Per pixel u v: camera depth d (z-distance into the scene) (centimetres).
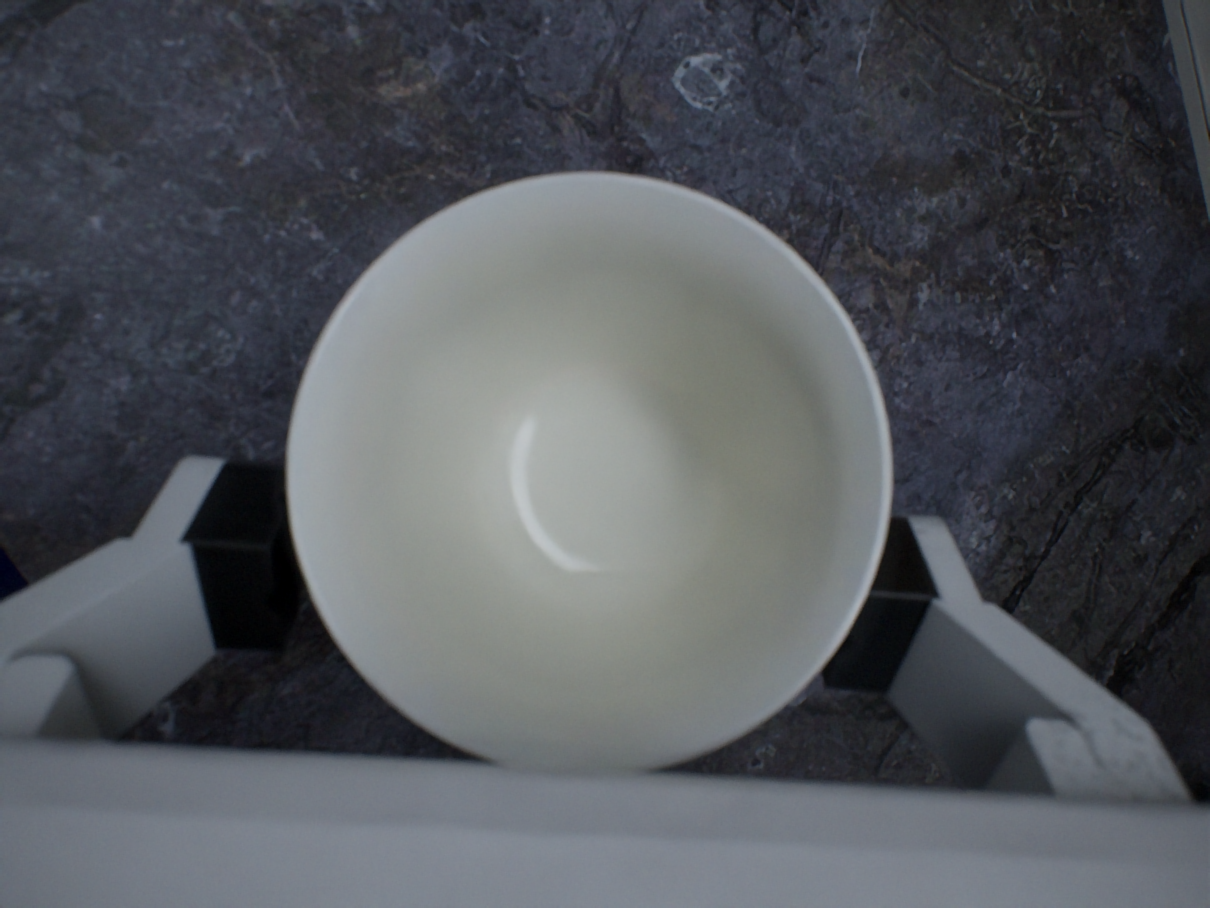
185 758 6.7
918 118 32.7
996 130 34.8
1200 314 43.0
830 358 10.5
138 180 20.7
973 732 10.1
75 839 6.0
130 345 20.9
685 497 15.1
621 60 26.5
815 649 10.0
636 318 13.2
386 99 23.3
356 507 10.8
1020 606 38.1
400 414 11.8
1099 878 6.7
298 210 22.4
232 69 21.4
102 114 20.2
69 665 8.0
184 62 20.9
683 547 14.9
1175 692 44.8
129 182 20.6
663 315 12.7
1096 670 41.2
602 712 10.5
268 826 6.2
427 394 12.3
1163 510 42.9
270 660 23.0
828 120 30.6
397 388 11.4
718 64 28.2
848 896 6.3
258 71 21.7
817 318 10.4
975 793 7.4
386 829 6.3
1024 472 37.4
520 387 14.8
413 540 12.1
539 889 6.1
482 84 24.5
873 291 32.3
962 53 33.6
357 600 10.3
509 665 11.4
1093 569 40.4
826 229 31.0
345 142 22.9
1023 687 9.4
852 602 10.0
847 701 33.4
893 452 33.5
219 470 10.6
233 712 22.7
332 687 23.9
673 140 27.7
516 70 25.0
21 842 6.0
